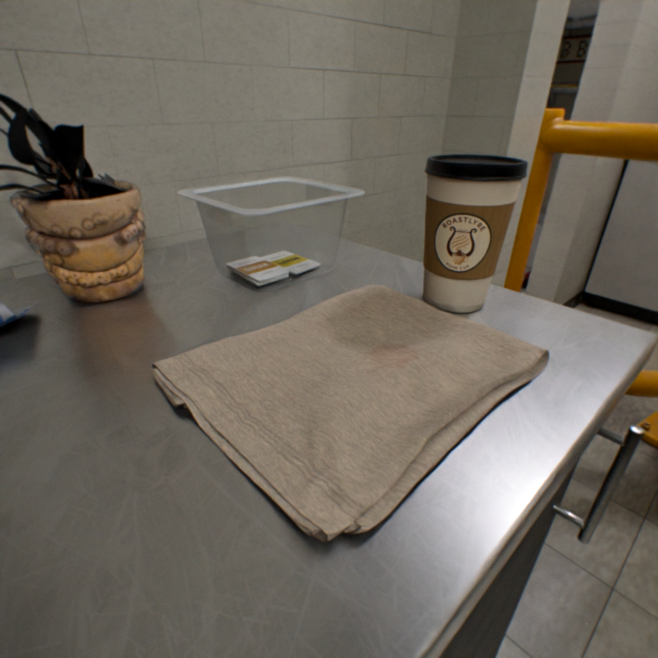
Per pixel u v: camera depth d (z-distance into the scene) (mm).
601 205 2154
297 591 188
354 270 543
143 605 183
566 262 2095
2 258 506
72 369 342
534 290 2236
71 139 393
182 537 211
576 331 402
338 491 226
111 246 425
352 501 220
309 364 335
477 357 337
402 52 830
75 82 493
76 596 186
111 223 414
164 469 250
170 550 205
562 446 268
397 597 186
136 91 539
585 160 1871
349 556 203
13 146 341
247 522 219
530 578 1091
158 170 593
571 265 2174
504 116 905
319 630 174
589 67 1750
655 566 1121
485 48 887
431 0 833
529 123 947
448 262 409
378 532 214
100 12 485
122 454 260
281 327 387
